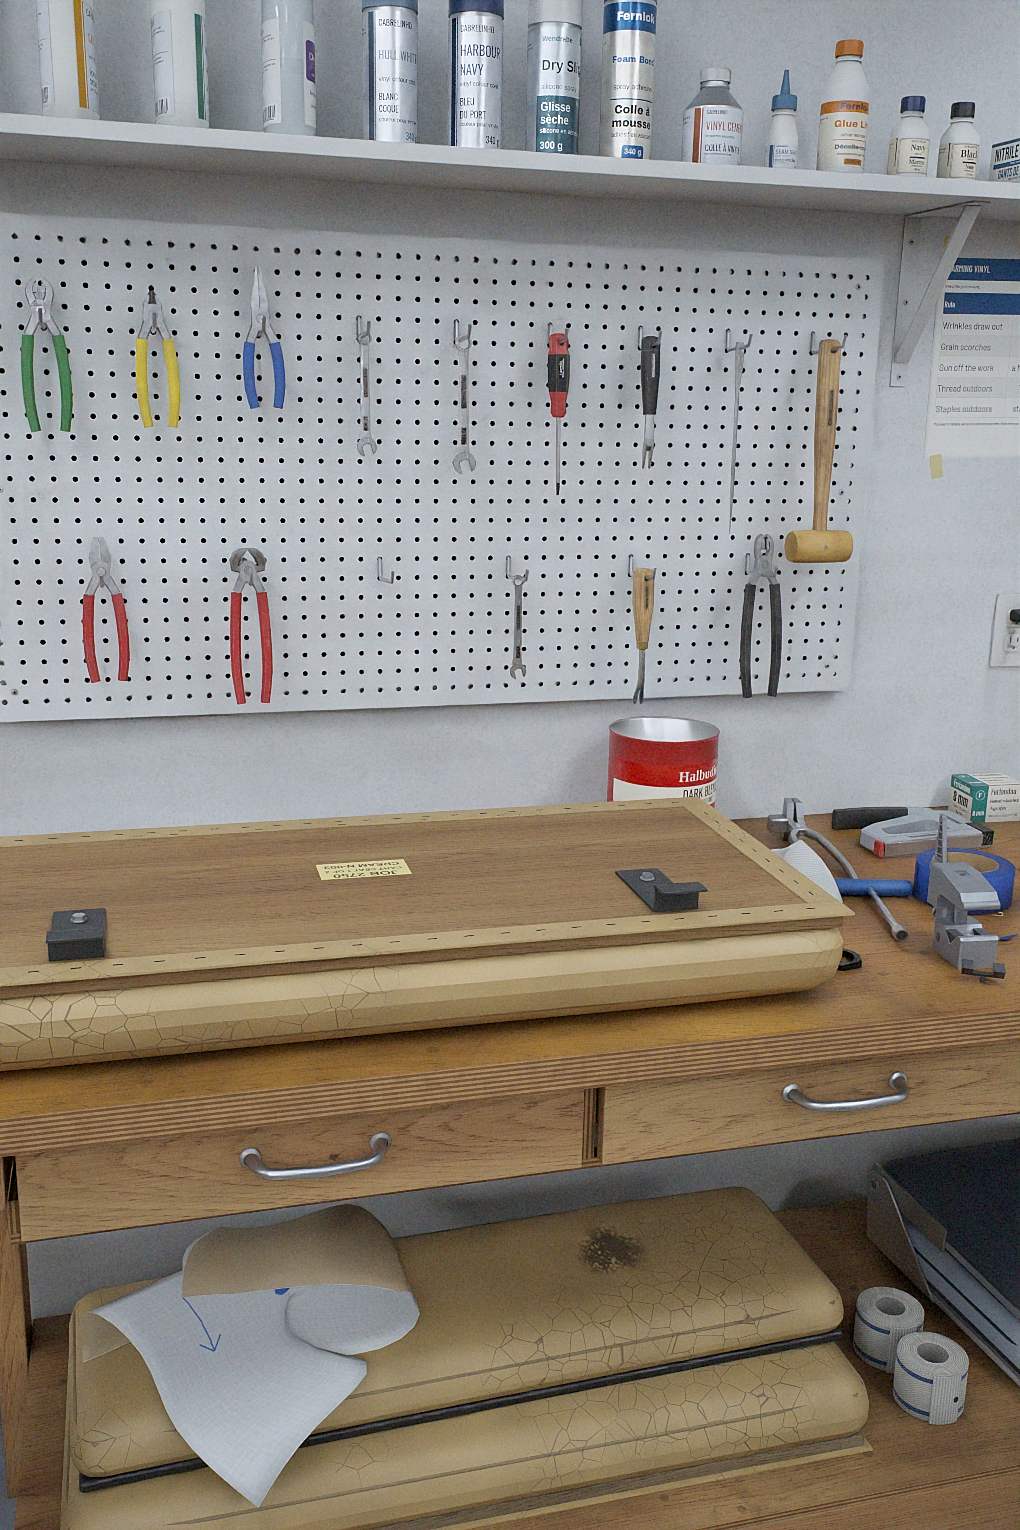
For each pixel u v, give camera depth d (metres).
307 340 1.792
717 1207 1.967
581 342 1.886
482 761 2.026
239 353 1.774
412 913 1.454
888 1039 1.474
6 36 1.645
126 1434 1.545
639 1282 1.789
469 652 1.953
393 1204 2.170
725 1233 1.904
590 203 1.869
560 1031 1.429
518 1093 1.373
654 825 1.761
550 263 1.874
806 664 2.096
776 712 2.132
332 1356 1.633
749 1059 1.434
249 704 1.889
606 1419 1.683
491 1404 1.679
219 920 1.424
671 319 1.911
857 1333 1.946
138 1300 1.736
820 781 2.183
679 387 1.937
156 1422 1.557
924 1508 1.738
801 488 2.023
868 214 1.974
